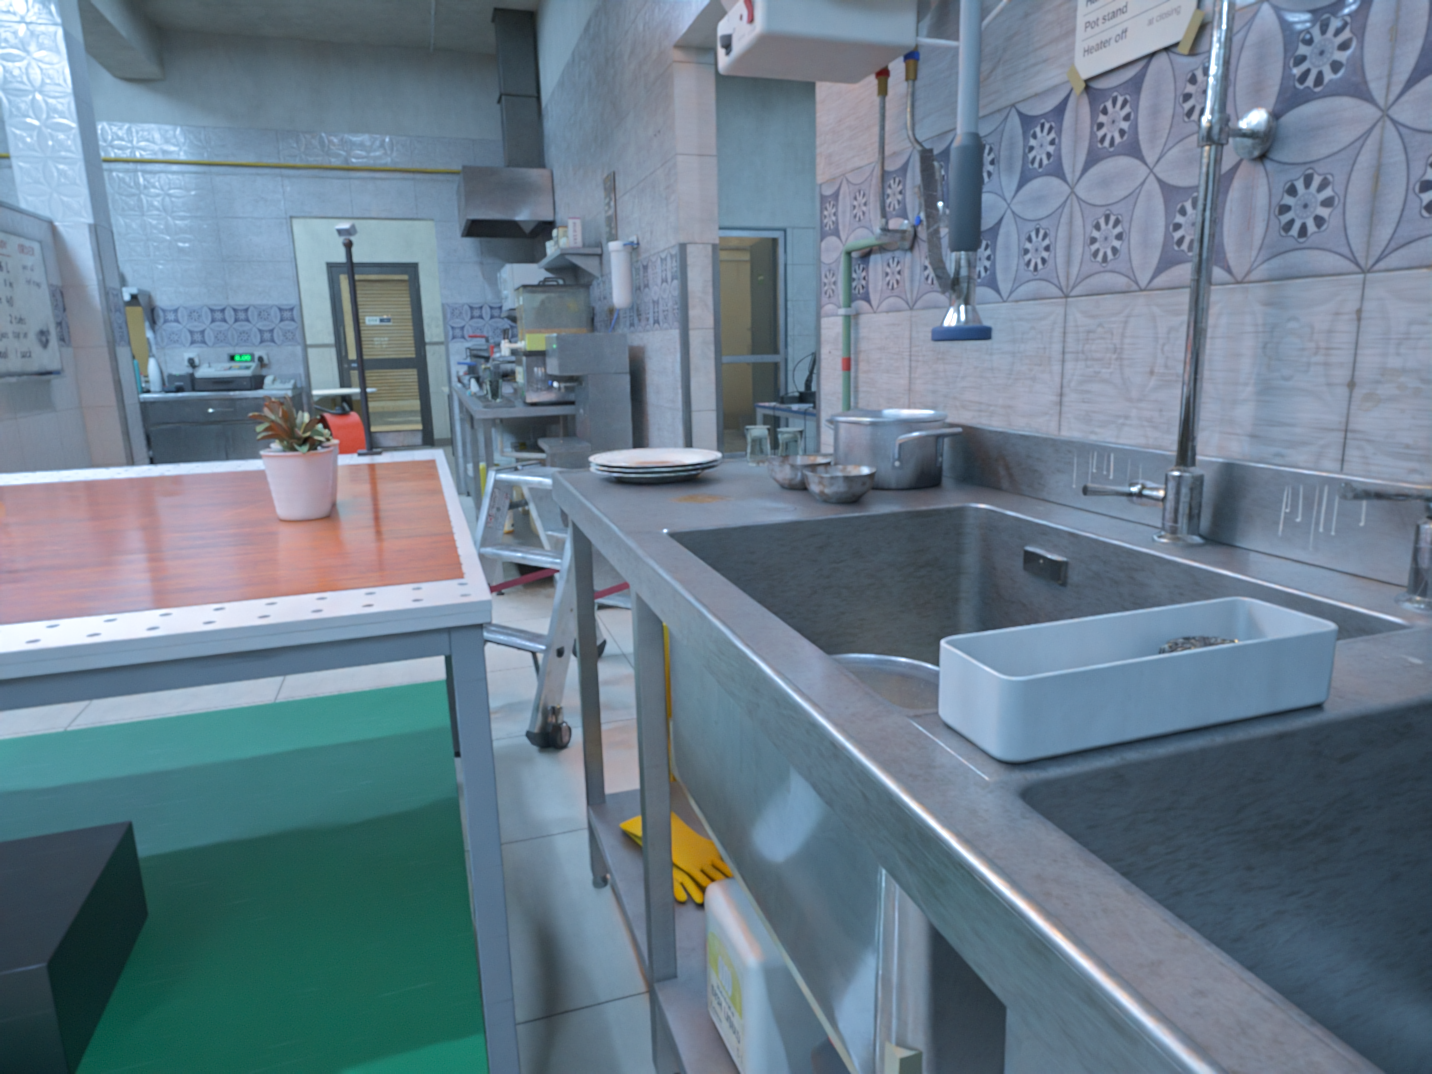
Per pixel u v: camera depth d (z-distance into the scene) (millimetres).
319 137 6436
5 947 1153
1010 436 1429
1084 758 530
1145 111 1150
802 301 7831
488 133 6782
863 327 1931
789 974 1108
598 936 1777
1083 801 523
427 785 1926
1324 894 608
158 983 1337
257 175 6360
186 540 1307
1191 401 1029
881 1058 682
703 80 3127
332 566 1128
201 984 1333
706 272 3260
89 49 5440
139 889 1467
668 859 1323
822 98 2022
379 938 1428
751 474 1706
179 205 6247
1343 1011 639
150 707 2989
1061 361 1342
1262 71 990
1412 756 610
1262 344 1019
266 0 5577
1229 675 560
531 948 1746
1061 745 528
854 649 1337
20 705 852
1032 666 607
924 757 536
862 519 1301
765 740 869
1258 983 343
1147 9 1123
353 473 1987
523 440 7299
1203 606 646
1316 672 585
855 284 1949
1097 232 1249
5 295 3812
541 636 2708
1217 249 1065
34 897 1258
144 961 1386
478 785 1015
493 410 4040
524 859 2050
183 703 3017
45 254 4298
